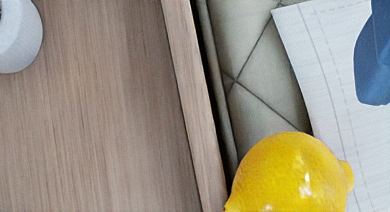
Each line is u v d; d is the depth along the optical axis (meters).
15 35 0.550
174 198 0.619
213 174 0.586
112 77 0.623
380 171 0.602
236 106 0.619
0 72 0.611
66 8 0.626
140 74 0.623
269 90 0.613
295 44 0.606
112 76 0.623
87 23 0.625
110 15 0.625
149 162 0.620
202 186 0.586
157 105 0.622
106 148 0.621
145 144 0.621
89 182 0.620
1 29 0.550
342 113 0.603
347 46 0.606
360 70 0.397
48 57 0.624
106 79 0.623
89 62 0.624
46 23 0.626
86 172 0.620
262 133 0.613
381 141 0.603
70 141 0.622
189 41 0.590
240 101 0.618
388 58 0.371
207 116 0.588
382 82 0.383
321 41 0.606
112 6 0.626
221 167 0.589
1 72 0.611
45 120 0.622
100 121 0.622
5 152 0.622
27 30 0.573
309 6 0.607
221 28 0.622
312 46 0.606
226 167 0.722
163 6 0.594
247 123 0.617
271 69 0.613
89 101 0.623
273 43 0.614
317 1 0.607
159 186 0.620
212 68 0.625
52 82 0.624
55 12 0.626
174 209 0.619
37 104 0.623
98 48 0.624
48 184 0.620
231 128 0.624
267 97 0.614
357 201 0.600
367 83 0.389
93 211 0.619
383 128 0.603
